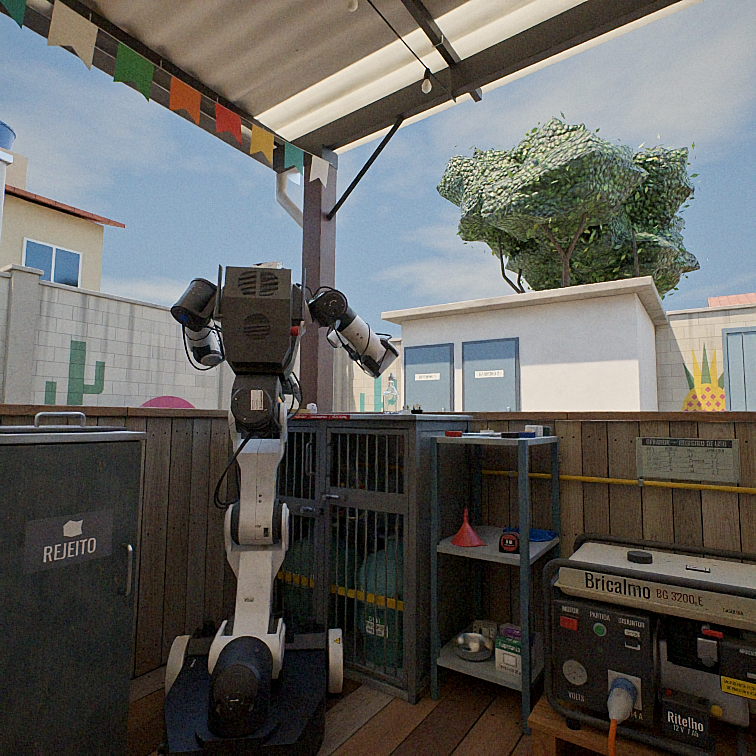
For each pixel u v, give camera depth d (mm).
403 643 1702
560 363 6507
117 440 1310
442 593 1883
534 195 9500
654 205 10817
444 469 1940
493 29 2334
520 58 2222
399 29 2286
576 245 10846
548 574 1449
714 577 1352
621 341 6116
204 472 2088
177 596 1959
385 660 1747
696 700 1275
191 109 2074
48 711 1154
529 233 10326
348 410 11470
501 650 1614
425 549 1787
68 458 1212
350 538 2436
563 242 10527
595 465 1891
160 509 1915
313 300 1612
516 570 2028
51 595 1169
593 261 10819
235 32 2306
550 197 9408
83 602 1227
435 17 2216
